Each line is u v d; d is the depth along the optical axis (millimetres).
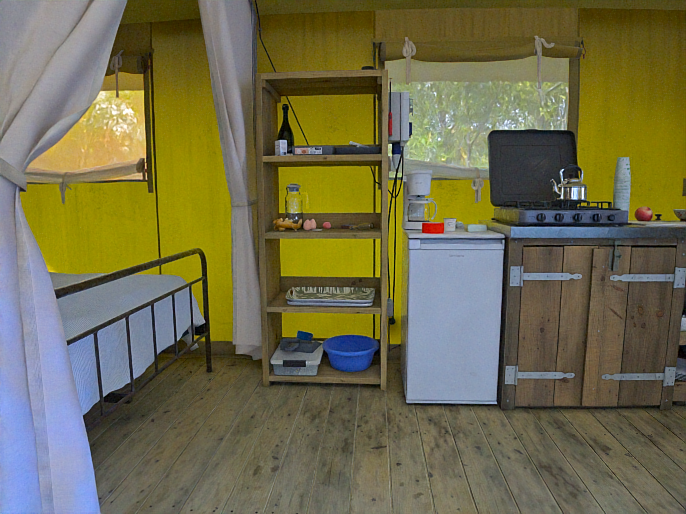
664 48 2388
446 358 2061
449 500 1429
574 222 1909
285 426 1925
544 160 2449
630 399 1995
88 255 2801
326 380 2303
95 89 979
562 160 2442
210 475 1570
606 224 1902
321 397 2212
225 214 2695
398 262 2651
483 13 2443
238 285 2398
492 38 2446
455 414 2019
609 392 1998
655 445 1708
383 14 2486
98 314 1631
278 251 2579
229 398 2198
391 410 2068
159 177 2703
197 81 2612
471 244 1989
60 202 2773
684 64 2392
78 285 1371
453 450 1725
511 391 2032
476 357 2050
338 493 1475
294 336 2757
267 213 2290
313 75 2122
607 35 2405
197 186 2689
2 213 719
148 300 1960
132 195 2729
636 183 2491
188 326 2332
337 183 2625
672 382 1965
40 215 2794
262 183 2203
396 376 2467
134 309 1722
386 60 2463
